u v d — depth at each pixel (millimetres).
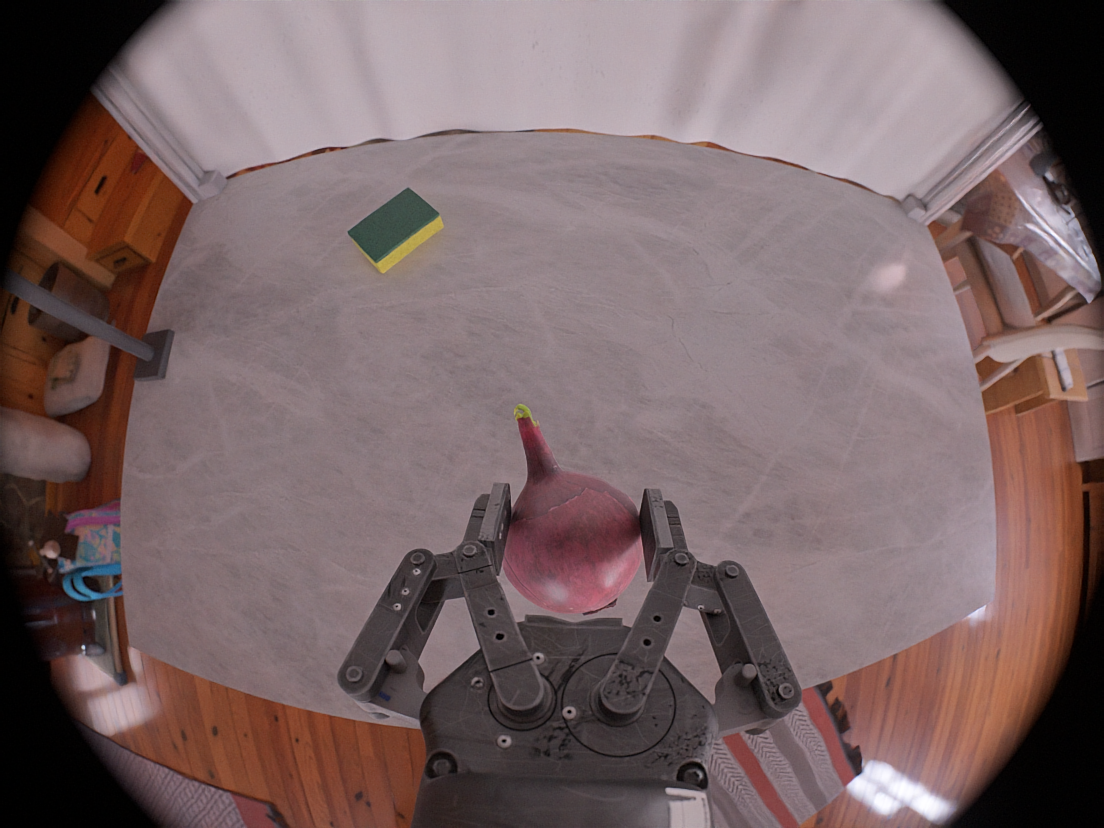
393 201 344
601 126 396
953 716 886
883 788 824
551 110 376
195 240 356
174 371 320
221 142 326
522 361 338
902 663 957
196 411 313
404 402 326
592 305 353
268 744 815
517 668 91
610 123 389
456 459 318
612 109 368
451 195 374
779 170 414
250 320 336
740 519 318
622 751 77
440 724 82
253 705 845
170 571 275
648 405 336
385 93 322
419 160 385
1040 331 585
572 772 73
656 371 342
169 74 197
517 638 102
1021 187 559
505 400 330
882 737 887
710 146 1367
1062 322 1256
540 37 279
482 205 372
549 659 102
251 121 308
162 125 247
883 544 318
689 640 295
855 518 322
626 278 361
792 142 386
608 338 347
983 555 318
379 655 98
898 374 360
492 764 74
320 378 327
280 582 286
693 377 343
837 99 300
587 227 372
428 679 278
